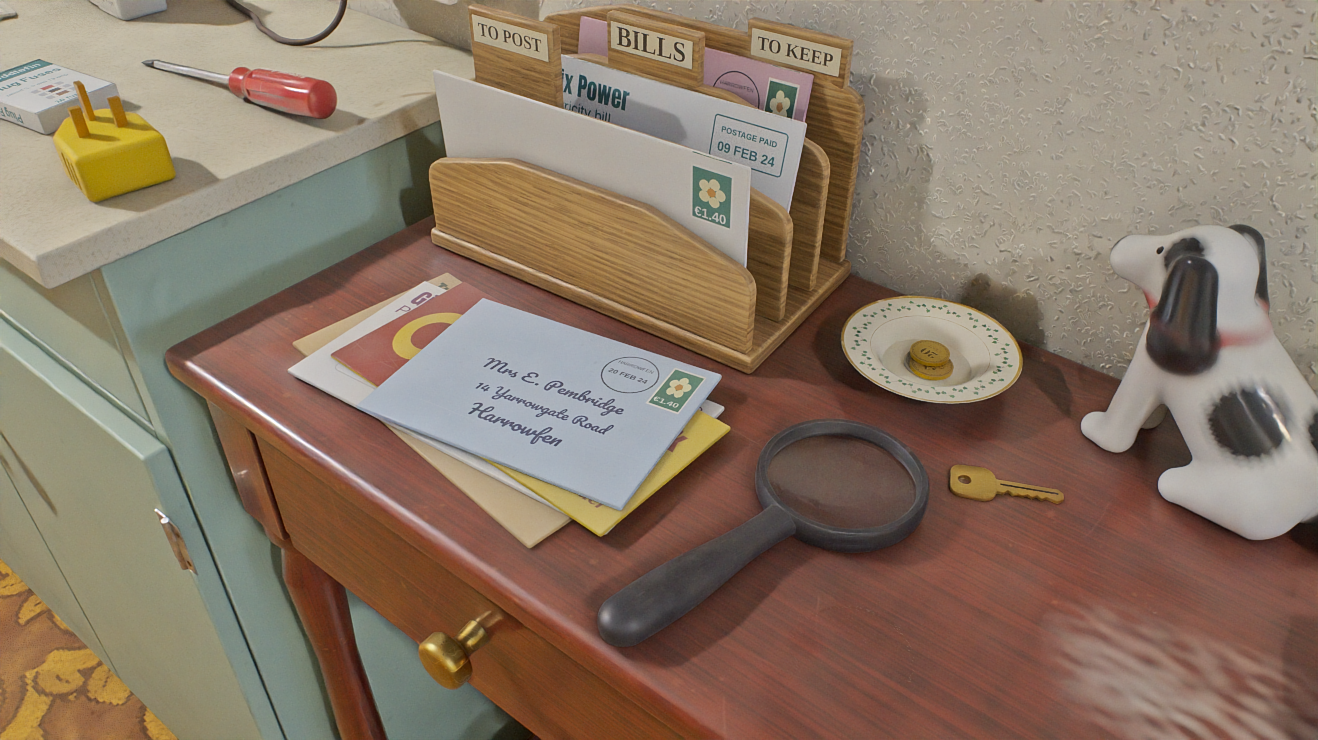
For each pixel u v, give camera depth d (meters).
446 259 0.666
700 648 0.428
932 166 0.593
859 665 0.422
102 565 0.938
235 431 0.609
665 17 0.623
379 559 0.566
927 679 0.417
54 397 0.731
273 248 0.677
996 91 0.547
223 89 0.729
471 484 0.499
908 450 0.507
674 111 0.598
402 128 0.716
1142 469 0.517
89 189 0.589
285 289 0.637
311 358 0.571
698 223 0.548
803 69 0.587
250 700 0.839
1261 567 0.467
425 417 0.524
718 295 0.556
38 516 1.026
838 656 0.425
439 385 0.545
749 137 0.577
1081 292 0.574
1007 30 0.527
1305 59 0.450
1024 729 0.400
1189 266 0.448
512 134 0.593
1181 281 0.452
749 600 0.448
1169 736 0.398
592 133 0.556
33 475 0.933
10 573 1.476
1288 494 0.454
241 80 0.698
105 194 0.596
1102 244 0.552
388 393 0.539
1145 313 0.556
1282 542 0.479
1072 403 0.558
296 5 0.870
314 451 0.521
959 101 0.563
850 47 0.566
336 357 0.568
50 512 0.972
